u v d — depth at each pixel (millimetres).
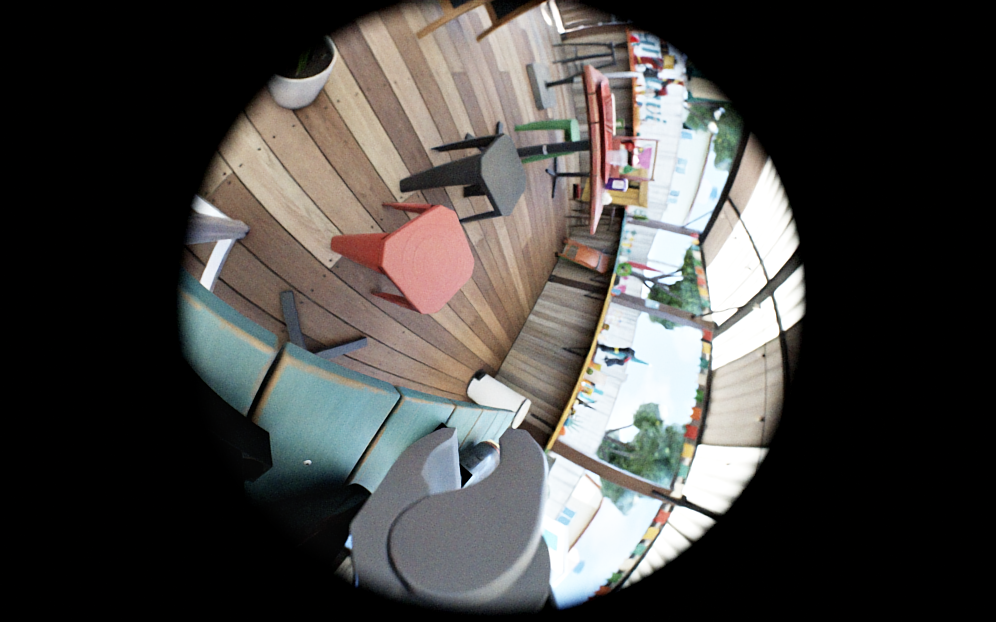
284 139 272
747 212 1023
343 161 465
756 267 910
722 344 1346
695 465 938
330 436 86
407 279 407
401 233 360
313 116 305
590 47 999
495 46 633
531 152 871
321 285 552
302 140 321
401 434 143
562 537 2256
